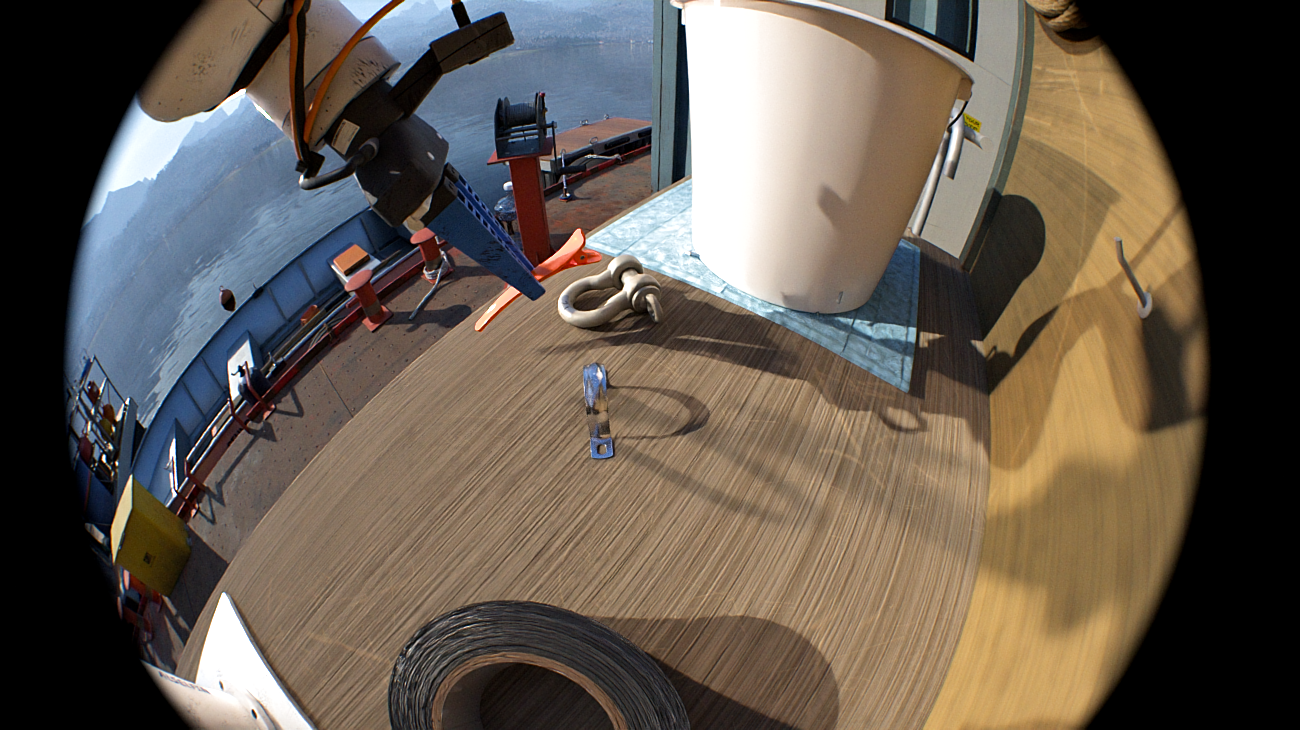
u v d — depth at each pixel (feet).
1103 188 0.250
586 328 1.052
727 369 0.958
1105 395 0.286
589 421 0.786
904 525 0.661
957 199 3.394
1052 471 0.419
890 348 0.997
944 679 0.394
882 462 0.770
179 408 4.642
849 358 0.974
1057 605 0.217
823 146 0.677
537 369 0.957
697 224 1.173
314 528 0.626
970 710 0.247
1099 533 0.193
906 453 0.780
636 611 0.592
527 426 0.847
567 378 0.938
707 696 0.478
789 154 0.735
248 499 2.942
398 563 0.614
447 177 0.669
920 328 1.085
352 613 0.517
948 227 3.740
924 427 0.826
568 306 1.047
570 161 10.757
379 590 0.566
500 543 0.668
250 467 3.256
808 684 0.470
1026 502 0.478
